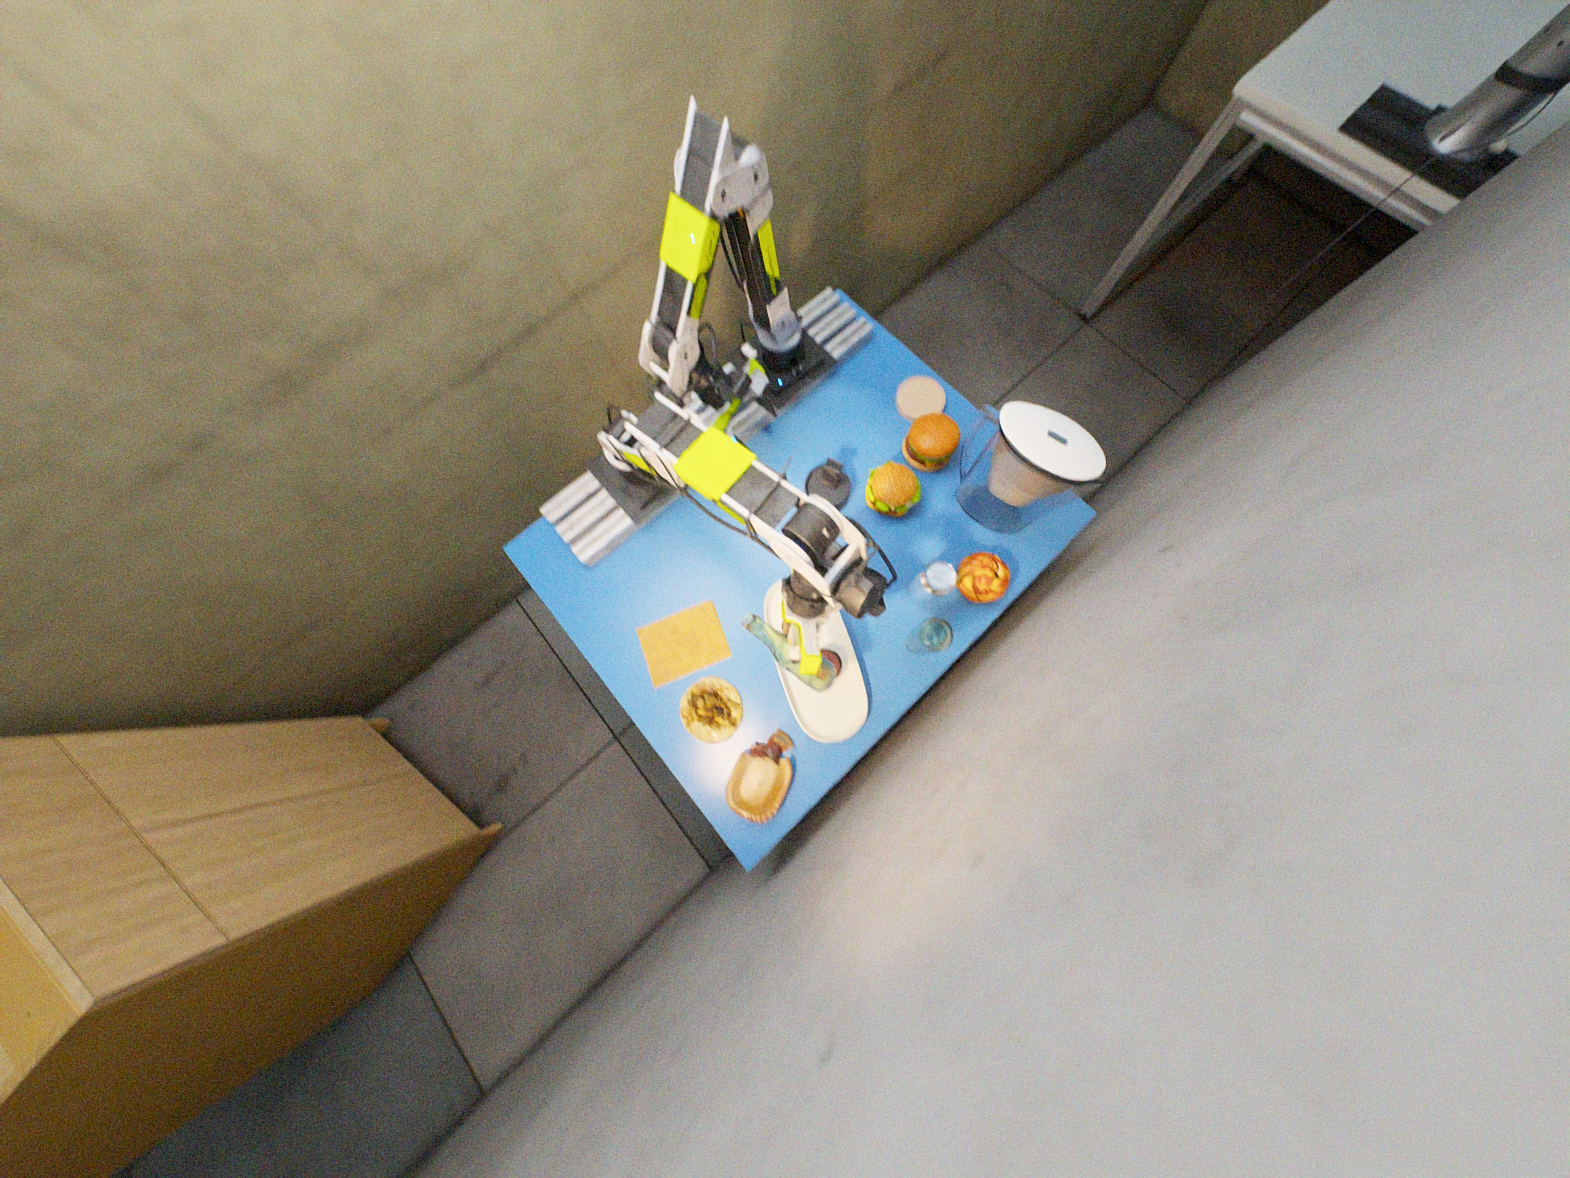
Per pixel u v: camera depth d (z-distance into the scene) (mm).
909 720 1039
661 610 881
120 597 829
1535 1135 114
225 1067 958
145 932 715
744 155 551
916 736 878
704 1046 501
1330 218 2069
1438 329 553
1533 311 422
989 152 1673
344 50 572
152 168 540
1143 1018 200
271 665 1156
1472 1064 128
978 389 1878
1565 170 665
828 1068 325
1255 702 297
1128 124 2267
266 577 985
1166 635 456
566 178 832
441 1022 1336
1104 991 222
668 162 932
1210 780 274
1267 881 206
